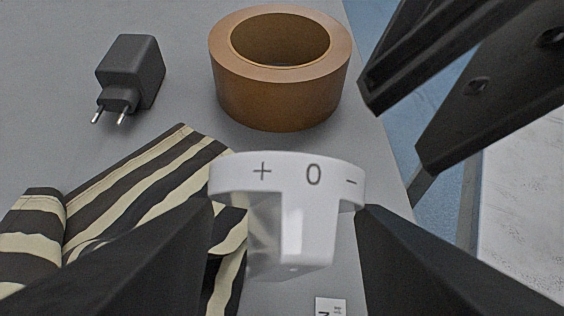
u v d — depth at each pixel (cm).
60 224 16.9
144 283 5.1
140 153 21.6
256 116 22.4
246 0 36.5
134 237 6.3
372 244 8.6
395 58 7.0
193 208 8.7
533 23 7.7
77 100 25.1
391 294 7.1
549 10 7.6
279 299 16.1
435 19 6.4
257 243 9.5
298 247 7.0
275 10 25.4
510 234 27.9
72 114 24.1
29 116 23.8
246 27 24.8
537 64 6.8
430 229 112.1
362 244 9.6
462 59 179.6
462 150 7.1
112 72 21.6
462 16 6.2
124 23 32.6
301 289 16.5
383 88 6.5
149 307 5.3
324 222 7.3
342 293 16.4
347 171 7.9
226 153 20.6
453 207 118.0
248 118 22.9
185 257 7.4
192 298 8.1
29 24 32.2
